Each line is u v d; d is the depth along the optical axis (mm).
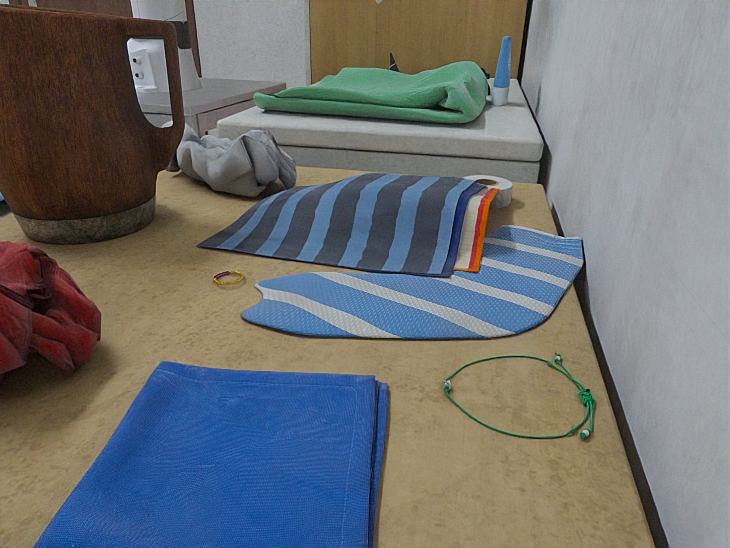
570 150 549
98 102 407
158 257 422
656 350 257
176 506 206
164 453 231
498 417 261
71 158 402
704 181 225
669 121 273
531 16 1263
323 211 448
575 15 612
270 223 460
